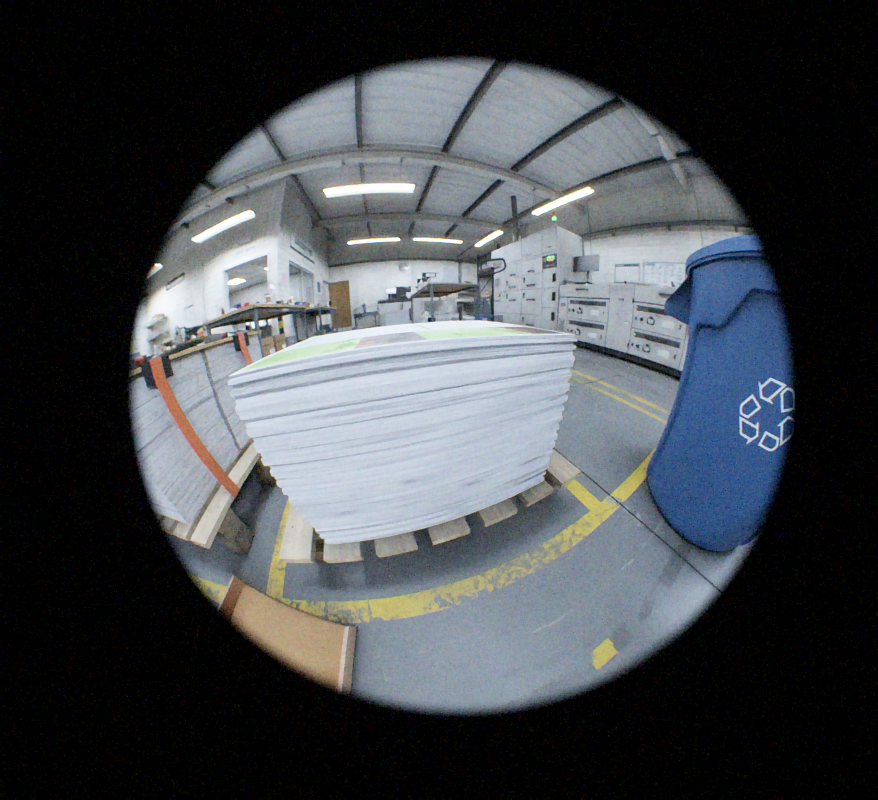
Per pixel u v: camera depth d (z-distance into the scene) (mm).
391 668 89
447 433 230
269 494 398
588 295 2322
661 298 1346
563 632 142
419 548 350
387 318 3484
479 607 221
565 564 283
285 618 108
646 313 1583
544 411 299
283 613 115
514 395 259
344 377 169
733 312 131
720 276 138
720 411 187
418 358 189
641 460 530
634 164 1165
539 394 271
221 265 1574
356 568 278
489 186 3165
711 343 212
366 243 5658
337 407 174
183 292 1177
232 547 170
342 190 1766
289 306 1962
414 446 227
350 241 3984
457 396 219
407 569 298
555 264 2706
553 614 183
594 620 144
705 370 237
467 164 2144
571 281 2754
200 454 185
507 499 344
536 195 3329
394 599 228
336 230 4524
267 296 1491
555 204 2452
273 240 1982
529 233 5289
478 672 94
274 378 139
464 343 199
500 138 1550
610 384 1268
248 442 432
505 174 2402
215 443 277
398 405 195
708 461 201
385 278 6451
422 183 2974
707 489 186
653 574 176
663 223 1560
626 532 307
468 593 251
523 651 124
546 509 437
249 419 130
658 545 234
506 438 276
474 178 2853
